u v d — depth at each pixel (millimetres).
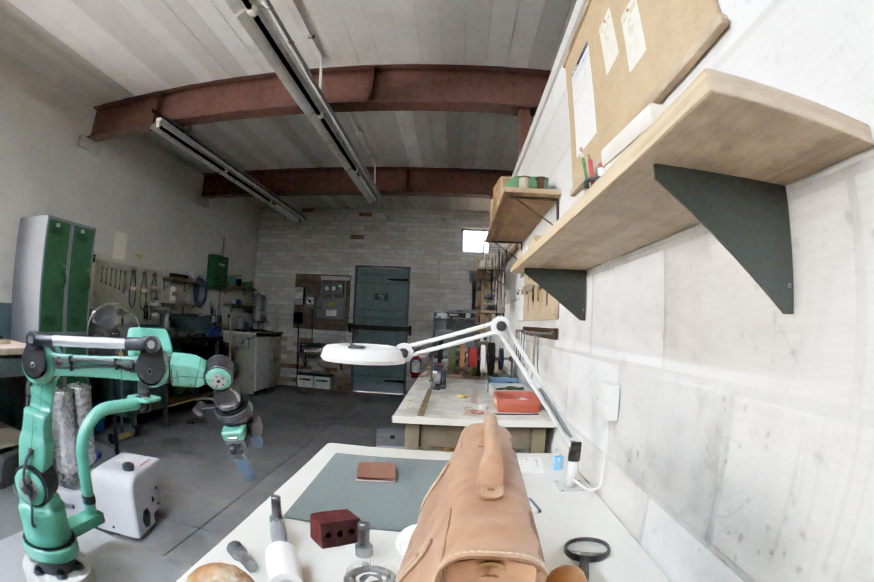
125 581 522
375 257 7286
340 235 7338
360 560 613
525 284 2266
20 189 2353
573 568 514
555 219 1661
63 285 2573
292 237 7373
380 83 3014
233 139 4281
